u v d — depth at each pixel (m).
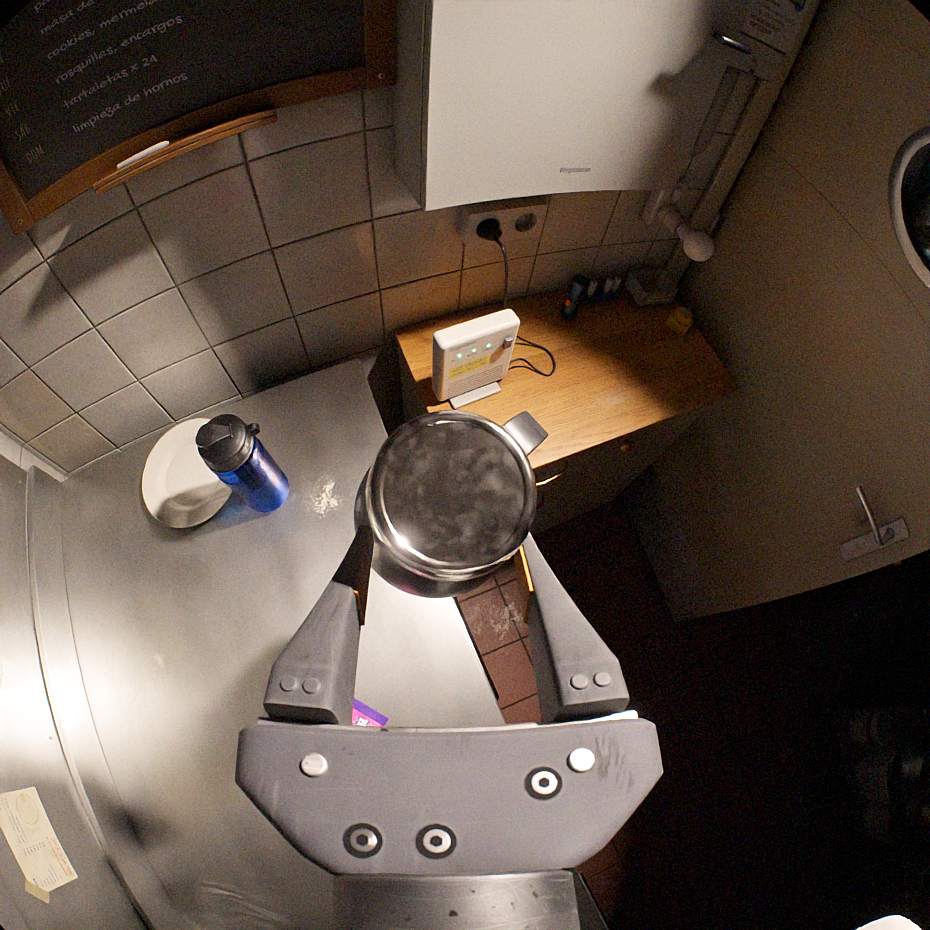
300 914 0.417
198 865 0.425
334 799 0.073
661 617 1.533
